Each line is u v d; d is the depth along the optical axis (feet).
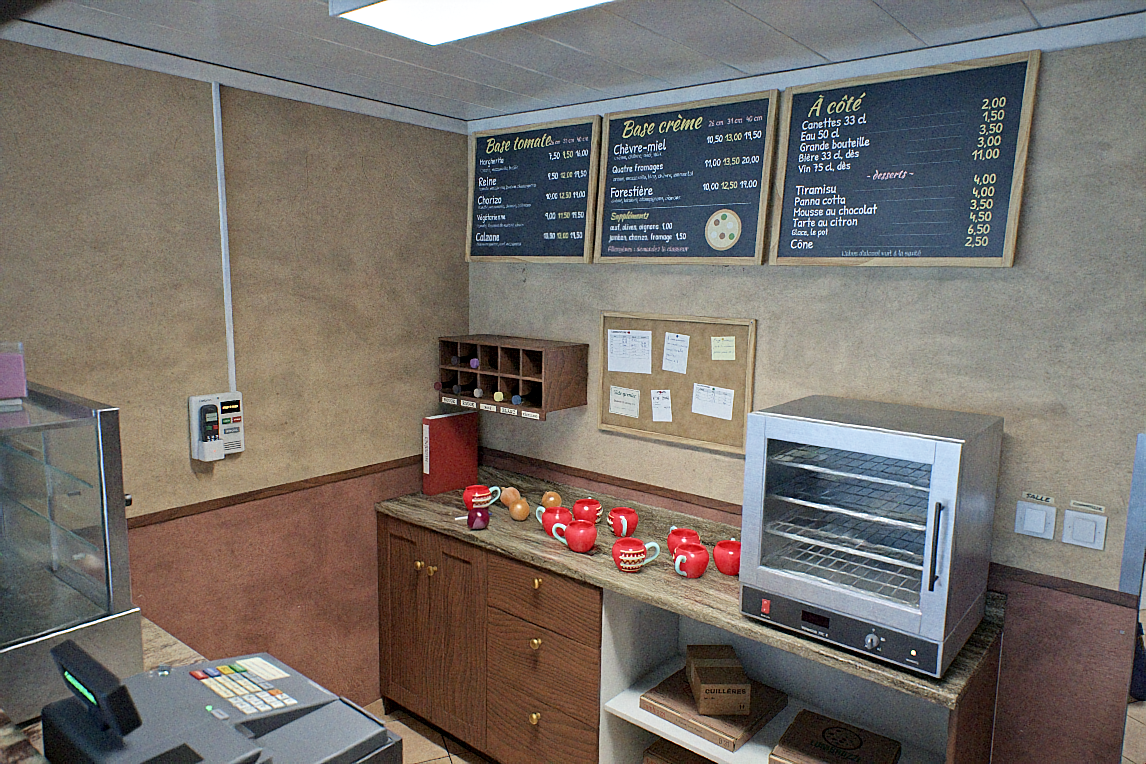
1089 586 6.408
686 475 8.785
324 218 8.893
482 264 10.507
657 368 8.817
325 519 9.339
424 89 8.509
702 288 8.399
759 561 6.556
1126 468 6.183
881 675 5.918
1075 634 6.524
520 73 7.722
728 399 8.279
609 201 8.873
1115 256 6.082
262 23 6.343
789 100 7.464
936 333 6.950
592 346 9.449
